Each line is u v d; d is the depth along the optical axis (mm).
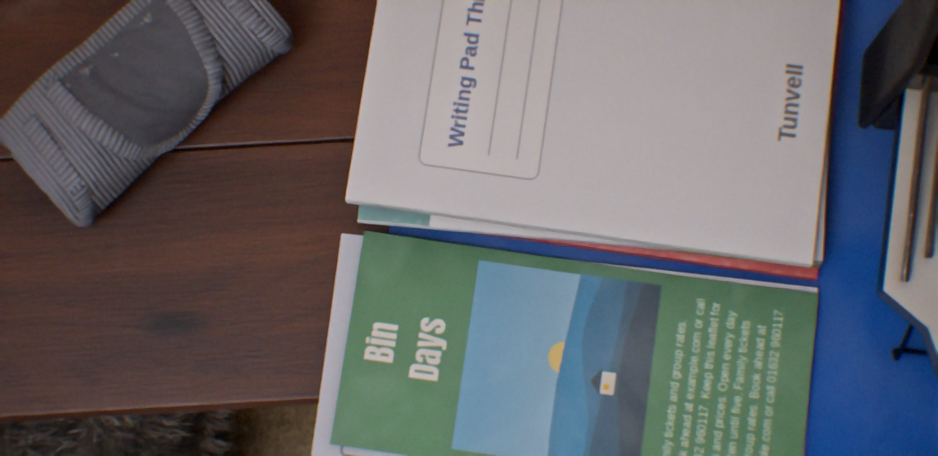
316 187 784
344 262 750
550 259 748
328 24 800
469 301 744
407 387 736
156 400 764
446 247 749
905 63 679
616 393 736
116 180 751
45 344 769
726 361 738
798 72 741
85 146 729
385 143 736
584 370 738
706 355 738
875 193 757
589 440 732
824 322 744
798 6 747
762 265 743
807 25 745
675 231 726
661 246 731
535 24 746
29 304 773
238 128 790
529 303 744
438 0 749
